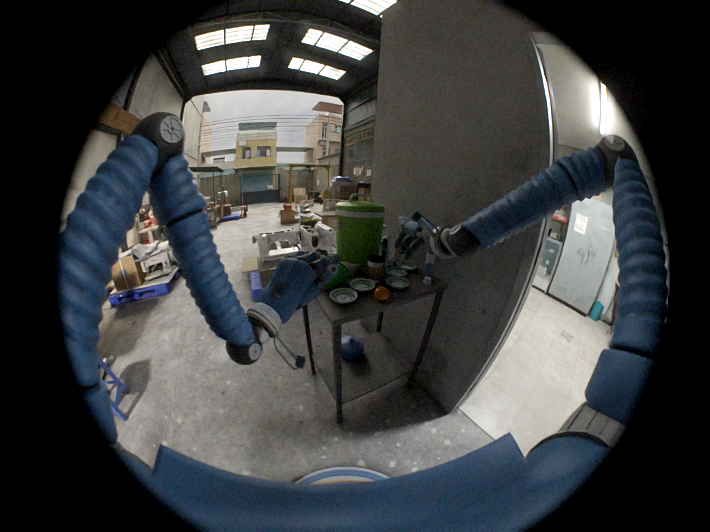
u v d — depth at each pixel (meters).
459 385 0.896
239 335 0.310
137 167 0.097
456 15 0.286
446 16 0.329
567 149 1.674
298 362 0.379
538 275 2.550
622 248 0.095
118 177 0.074
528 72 0.269
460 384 0.890
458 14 0.273
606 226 1.263
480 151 0.613
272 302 0.419
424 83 0.696
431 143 0.808
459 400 0.889
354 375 1.032
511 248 0.608
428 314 1.057
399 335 1.320
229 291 0.292
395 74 0.821
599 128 0.624
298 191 11.159
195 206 0.213
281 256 2.188
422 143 0.853
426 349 1.103
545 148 0.379
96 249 0.061
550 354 1.279
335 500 0.076
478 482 0.078
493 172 0.597
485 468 0.089
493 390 1.073
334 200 5.343
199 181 8.912
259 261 2.117
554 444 0.072
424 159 0.874
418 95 0.760
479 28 0.272
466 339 0.847
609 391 0.057
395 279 0.829
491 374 1.213
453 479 0.087
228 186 10.379
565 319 1.774
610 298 1.445
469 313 0.821
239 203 11.248
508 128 0.473
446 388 0.981
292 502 0.068
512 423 0.788
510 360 1.316
